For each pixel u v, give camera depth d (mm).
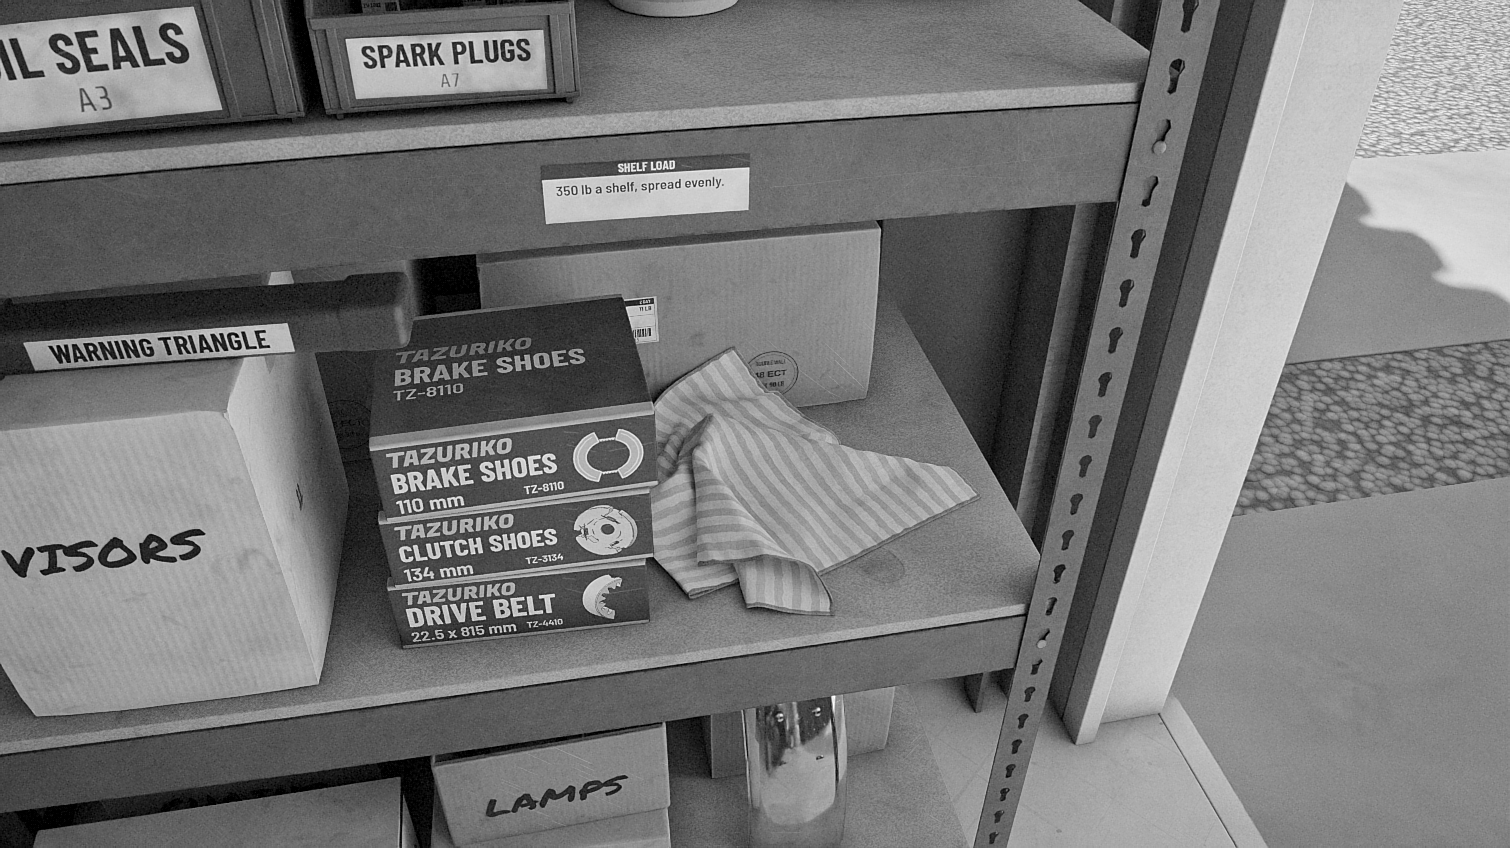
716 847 1283
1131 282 796
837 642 934
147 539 756
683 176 658
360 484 1068
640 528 872
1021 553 1002
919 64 700
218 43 578
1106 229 1154
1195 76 682
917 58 709
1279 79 969
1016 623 963
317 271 969
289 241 634
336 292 757
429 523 829
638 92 657
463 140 622
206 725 851
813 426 1146
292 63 594
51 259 612
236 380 736
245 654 836
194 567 778
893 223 1439
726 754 1331
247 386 755
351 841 1092
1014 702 1026
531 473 820
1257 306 1155
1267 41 957
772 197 678
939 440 1132
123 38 568
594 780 1096
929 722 1550
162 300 748
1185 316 1138
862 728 1353
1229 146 1031
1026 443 1288
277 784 1210
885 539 1013
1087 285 1210
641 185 657
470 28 603
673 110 636
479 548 852
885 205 697
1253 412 1246
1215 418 1239
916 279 1496
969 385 1623
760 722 1178
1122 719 1554
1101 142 700
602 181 650
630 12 775
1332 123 1039
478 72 617
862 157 674
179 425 711
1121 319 784
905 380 1215
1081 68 700
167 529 755
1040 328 1216
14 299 814
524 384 837
